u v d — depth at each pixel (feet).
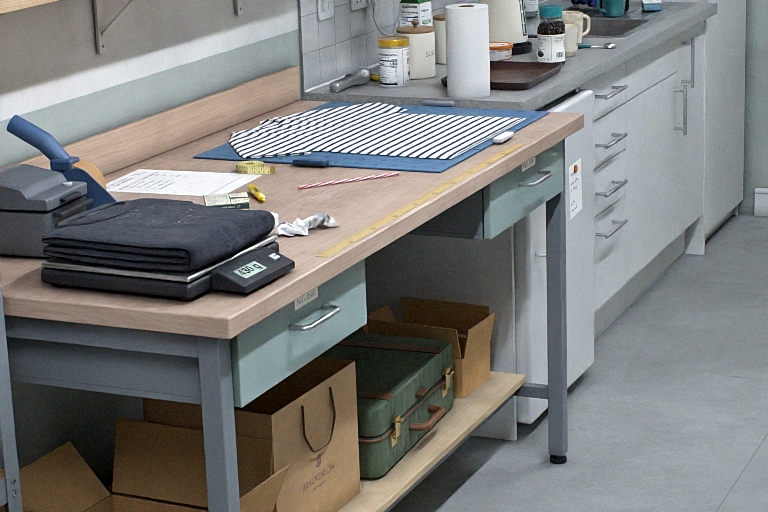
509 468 15.113
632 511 14.149
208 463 9.752
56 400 12.619
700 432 15.766
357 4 16.503
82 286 9.899
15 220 10.606
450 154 12.972
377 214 11.433
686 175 20.490
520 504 14.364
